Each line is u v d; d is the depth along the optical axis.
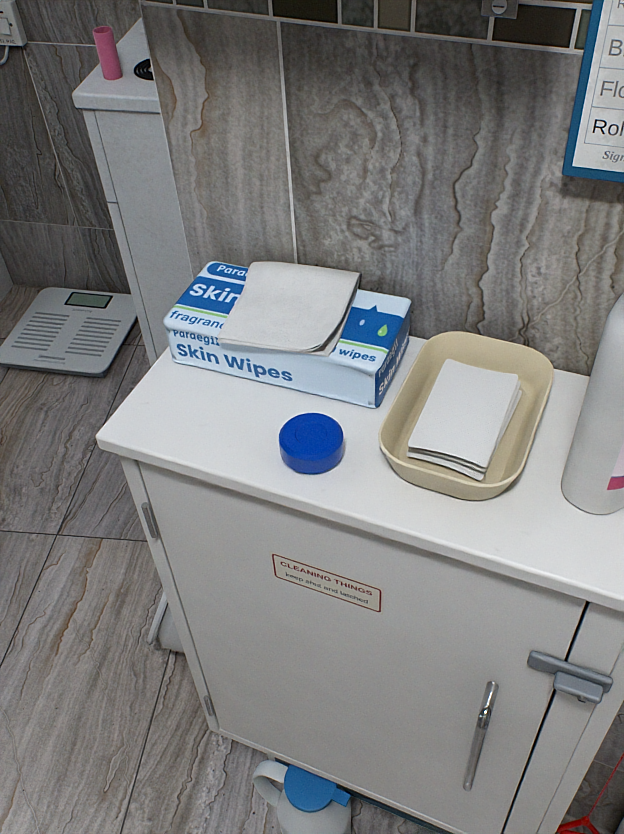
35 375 1.990
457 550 0.532
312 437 0.577
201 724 1.354
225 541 0.673
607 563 0.516
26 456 1.800
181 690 1.398
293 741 0.939
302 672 0.795
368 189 0.604
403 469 0.550
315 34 0.539
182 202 0.687
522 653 0.610
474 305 0.640
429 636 0.648
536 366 0.618
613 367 0.456
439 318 0.663
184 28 0.574
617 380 0.459
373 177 0.596
